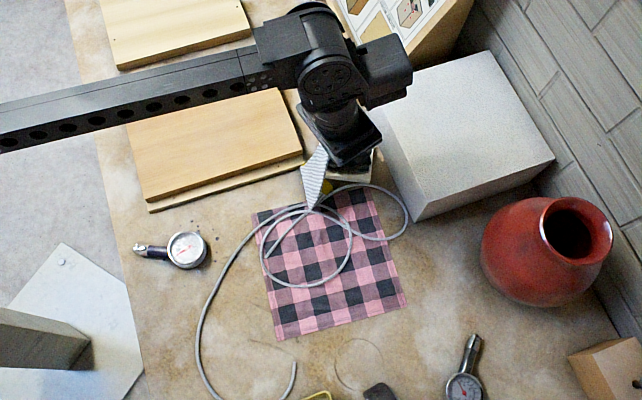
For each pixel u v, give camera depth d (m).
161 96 0.444
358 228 0.787
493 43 0.812
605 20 0.582
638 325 0.693
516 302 0.700
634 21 0.545
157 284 0.750
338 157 0.624
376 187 0.811
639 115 0.578
